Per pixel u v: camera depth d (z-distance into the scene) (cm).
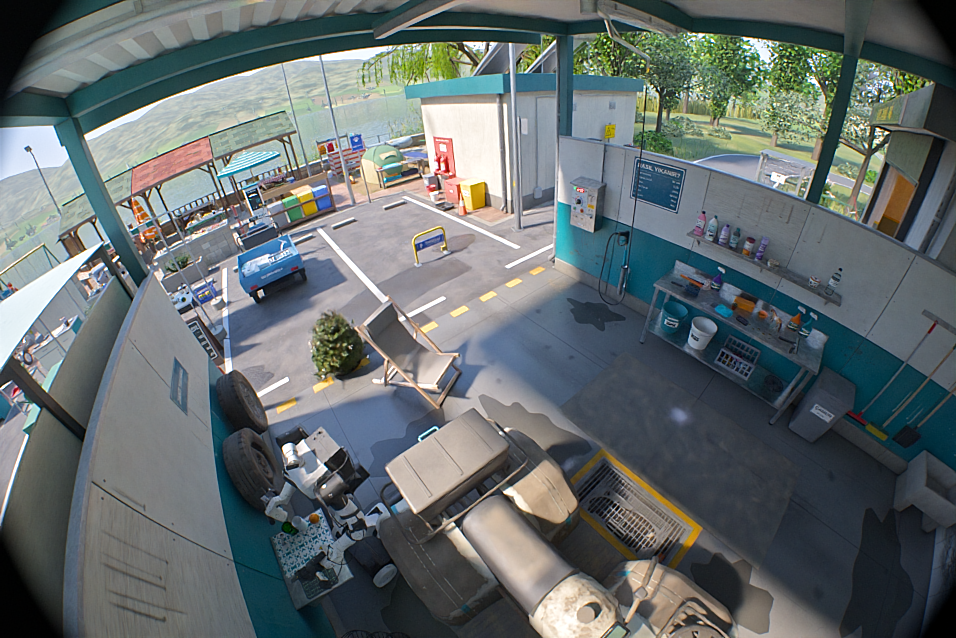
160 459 109.7
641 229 363.5
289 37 166.5
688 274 335.1
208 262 665.6
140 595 55.1
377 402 338.1
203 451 155.8
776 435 259.9
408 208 786.9
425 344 403.5
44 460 56.8
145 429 108.9
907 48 87.3
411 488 156.4
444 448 174.1
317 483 136.9
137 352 128.9
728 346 331.5
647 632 114.1
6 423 275.3
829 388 218.6
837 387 217.5
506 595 156.9
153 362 143.0
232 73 181.9
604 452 277.1
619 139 819.4
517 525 162.4
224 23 125.0
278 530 192.7
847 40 99.8
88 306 497.6
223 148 825.1
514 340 398.7
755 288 279.8
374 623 177.9
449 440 177.8
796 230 224.0
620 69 856.9
